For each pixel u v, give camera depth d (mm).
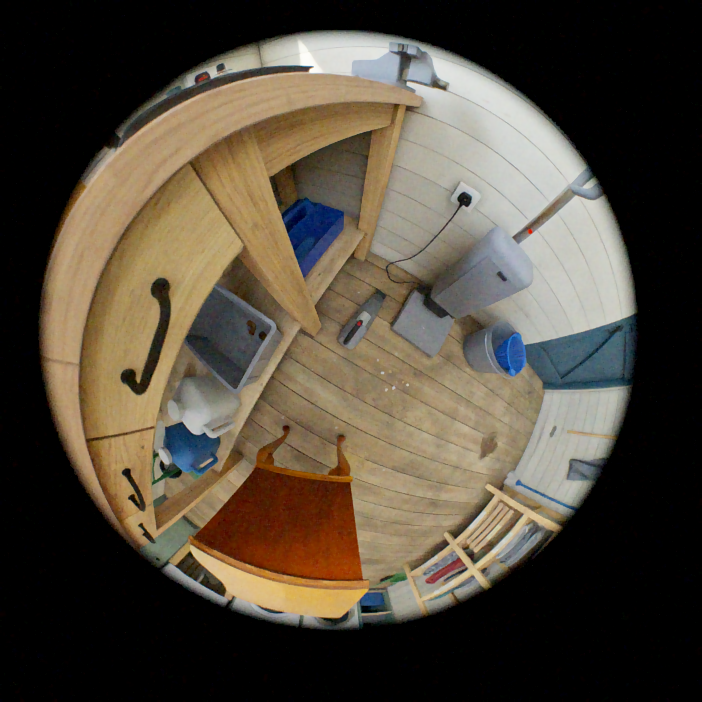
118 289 52
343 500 303
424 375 845
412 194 497
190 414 350
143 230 53
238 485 683
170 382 581
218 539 89
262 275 276
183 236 92
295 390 830
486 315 801
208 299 553
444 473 706
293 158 148
